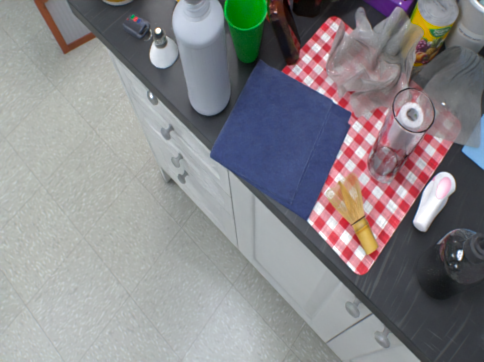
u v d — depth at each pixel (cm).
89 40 198.9
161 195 168.7
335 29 82.3
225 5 72.0
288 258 100.6
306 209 68.1
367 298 63.5
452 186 64.1
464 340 60.8
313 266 89.0
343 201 68.3
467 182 70.0
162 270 157.4
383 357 94.5
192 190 139.4
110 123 181.8
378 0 82.3
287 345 146.6
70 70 192.9
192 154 106.9
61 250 161.2
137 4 86.3
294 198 68.9
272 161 71.1
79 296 154.5
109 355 146.7
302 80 78.0
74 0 87.1
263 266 130.1
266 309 151.3
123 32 83.6
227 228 134.6
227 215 121.8
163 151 137.9
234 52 81.1
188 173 126.1
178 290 154.5
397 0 79.9
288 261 102.5
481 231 66.8
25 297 154.8
